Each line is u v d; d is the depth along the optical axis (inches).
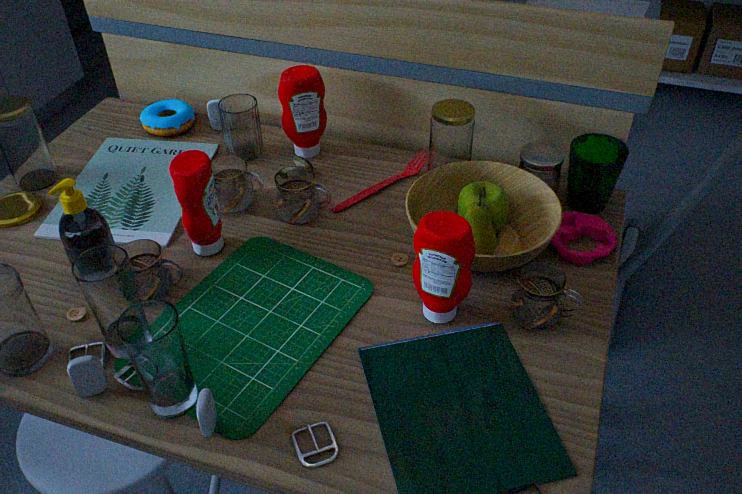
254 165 46.46
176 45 49.08
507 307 36.29
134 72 52.02
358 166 46.18
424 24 41.80
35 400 32.29
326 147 47.97
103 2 48.79
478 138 45.67
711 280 78.75
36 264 39.37
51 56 102.37
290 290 37.33
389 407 31.58
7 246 40.59
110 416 31.56
